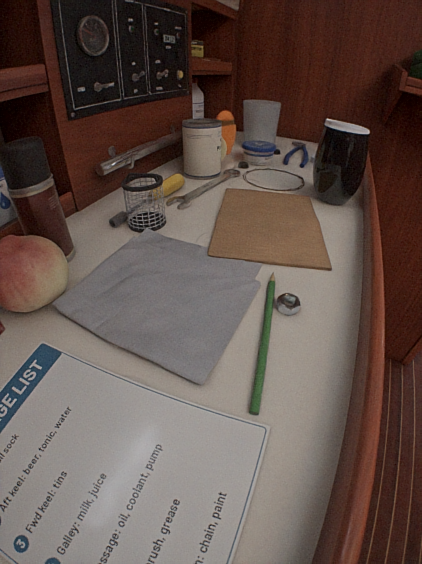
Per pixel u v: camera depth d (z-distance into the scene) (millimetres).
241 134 871
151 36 422
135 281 293
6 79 248
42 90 299
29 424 170
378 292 237
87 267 318
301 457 163
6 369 207
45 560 105
